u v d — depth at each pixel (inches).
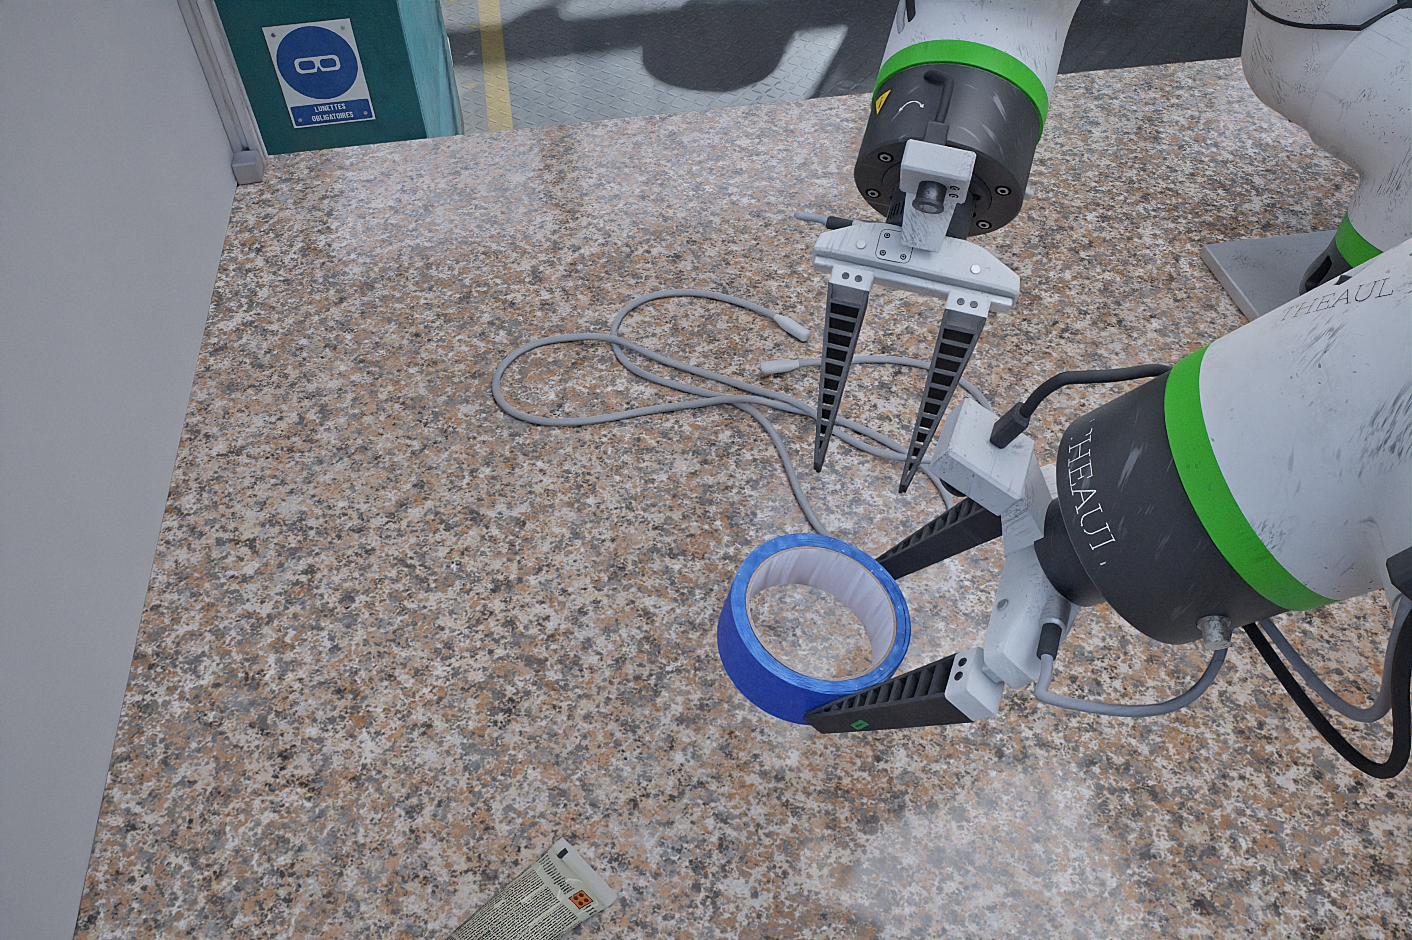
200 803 30.63
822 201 49.43
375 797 30.67
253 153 51.08
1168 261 46.10
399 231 48.52
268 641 34.21
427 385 41.85
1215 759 30.95
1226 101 54.64
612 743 31.67
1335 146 39.85
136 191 39.05
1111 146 52.05
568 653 33.73
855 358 42.01
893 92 25.06
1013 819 29.90
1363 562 14.10
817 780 30.78
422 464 39.12
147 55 41.80
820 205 49.22
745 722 32.04
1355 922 27.84
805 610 34.63
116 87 38.42
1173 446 15.23
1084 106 54.51
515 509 37.64
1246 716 31.84
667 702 32.53
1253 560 14.76
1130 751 31.18
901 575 23.62
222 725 32.27
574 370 42.25
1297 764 30.80
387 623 34.59
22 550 28.32
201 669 33.57
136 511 35.59
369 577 35.81
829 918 28.22
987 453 17.59
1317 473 13.75
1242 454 14.41
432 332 43.91
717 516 37.26
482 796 30.64
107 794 30.85
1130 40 130.86
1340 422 13.46
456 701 32.68
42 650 28.64
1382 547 13.27
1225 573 15.18
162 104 42.76
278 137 76.19
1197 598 15.69
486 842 29.75
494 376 41.72
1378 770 14.59
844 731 21.14
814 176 50.77
